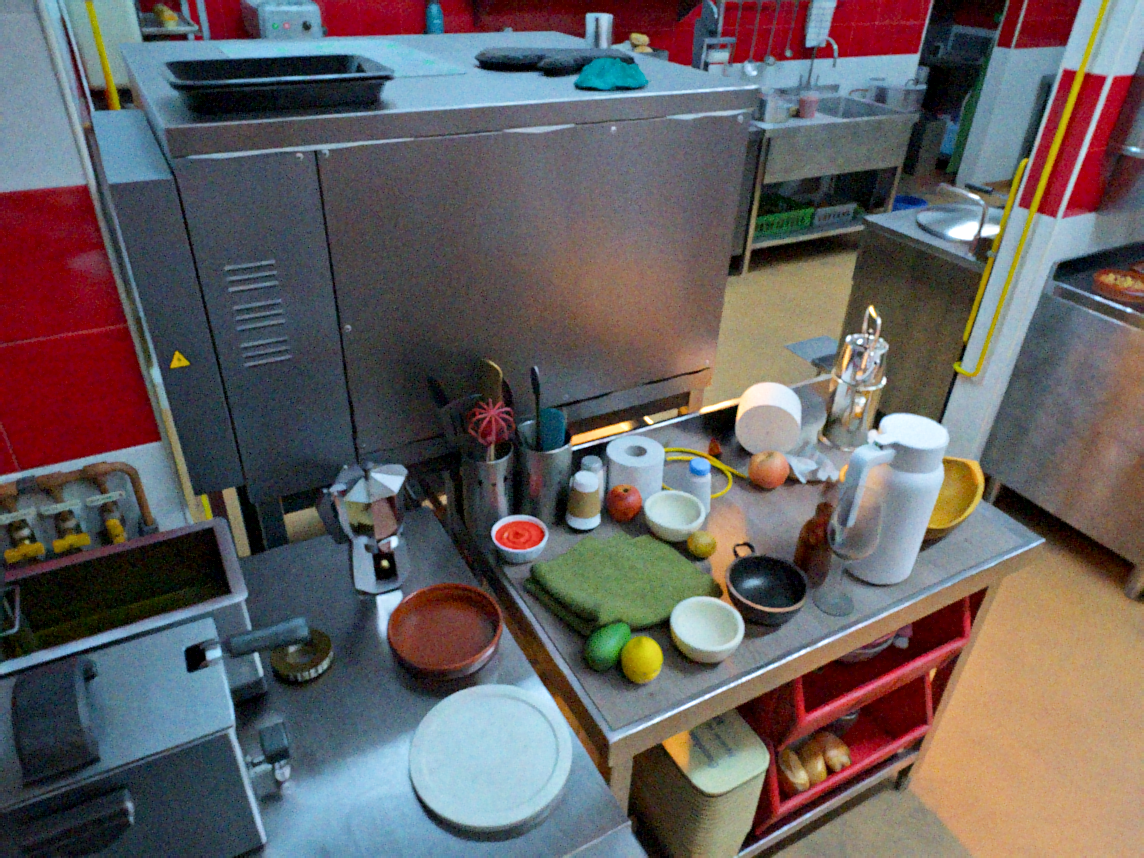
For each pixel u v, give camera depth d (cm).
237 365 123.8
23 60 95.6
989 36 716.0
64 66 115.6
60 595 102.8
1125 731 216.3
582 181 137.1
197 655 87.2
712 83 144.9
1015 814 194.8
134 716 79.4
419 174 122.7
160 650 86.5
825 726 191.1
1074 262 254.4
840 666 171.7
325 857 89.5
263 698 107.1
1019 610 253.6
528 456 145.4
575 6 422.7
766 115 448.0
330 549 132.4
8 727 77.8
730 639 126.6
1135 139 227.6
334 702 107.0
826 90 529.2
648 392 169.8
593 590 133.7
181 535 107.0
